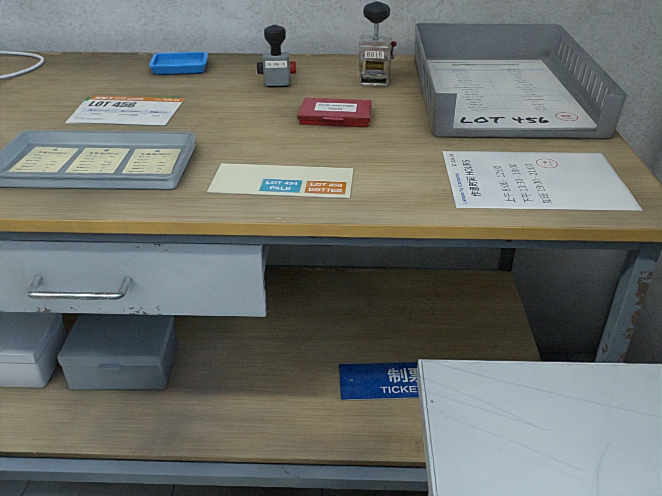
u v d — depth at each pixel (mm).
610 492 449
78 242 755
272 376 1148
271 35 999
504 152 852
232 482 998
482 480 458
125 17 1194
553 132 880
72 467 1003
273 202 744
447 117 872
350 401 1099
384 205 738
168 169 802
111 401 1099
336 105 948
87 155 835
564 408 513
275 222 708
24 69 1129
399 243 739
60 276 783
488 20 1177
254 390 1120
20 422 1062
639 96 1248
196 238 743
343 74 1106
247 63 1155
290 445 1023
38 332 1126
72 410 1083
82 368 1091
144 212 726
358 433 1042
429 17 1177
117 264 770
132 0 1177
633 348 1412
